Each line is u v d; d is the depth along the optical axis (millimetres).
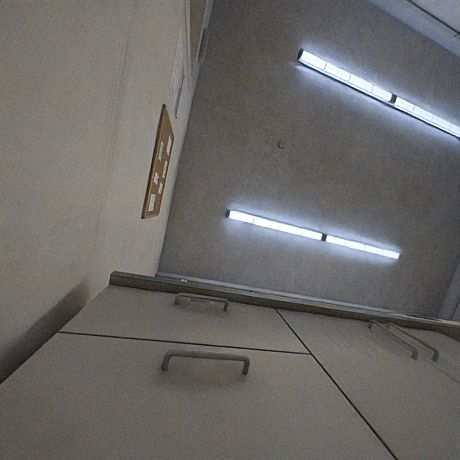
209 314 573
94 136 451
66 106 346
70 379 292
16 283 322
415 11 2341
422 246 3209
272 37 2243
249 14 2159
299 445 279
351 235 2910
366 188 2821
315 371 442
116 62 474
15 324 340
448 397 466
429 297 3442
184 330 472
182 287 658
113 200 636
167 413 278
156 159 1054
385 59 2543
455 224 3264
